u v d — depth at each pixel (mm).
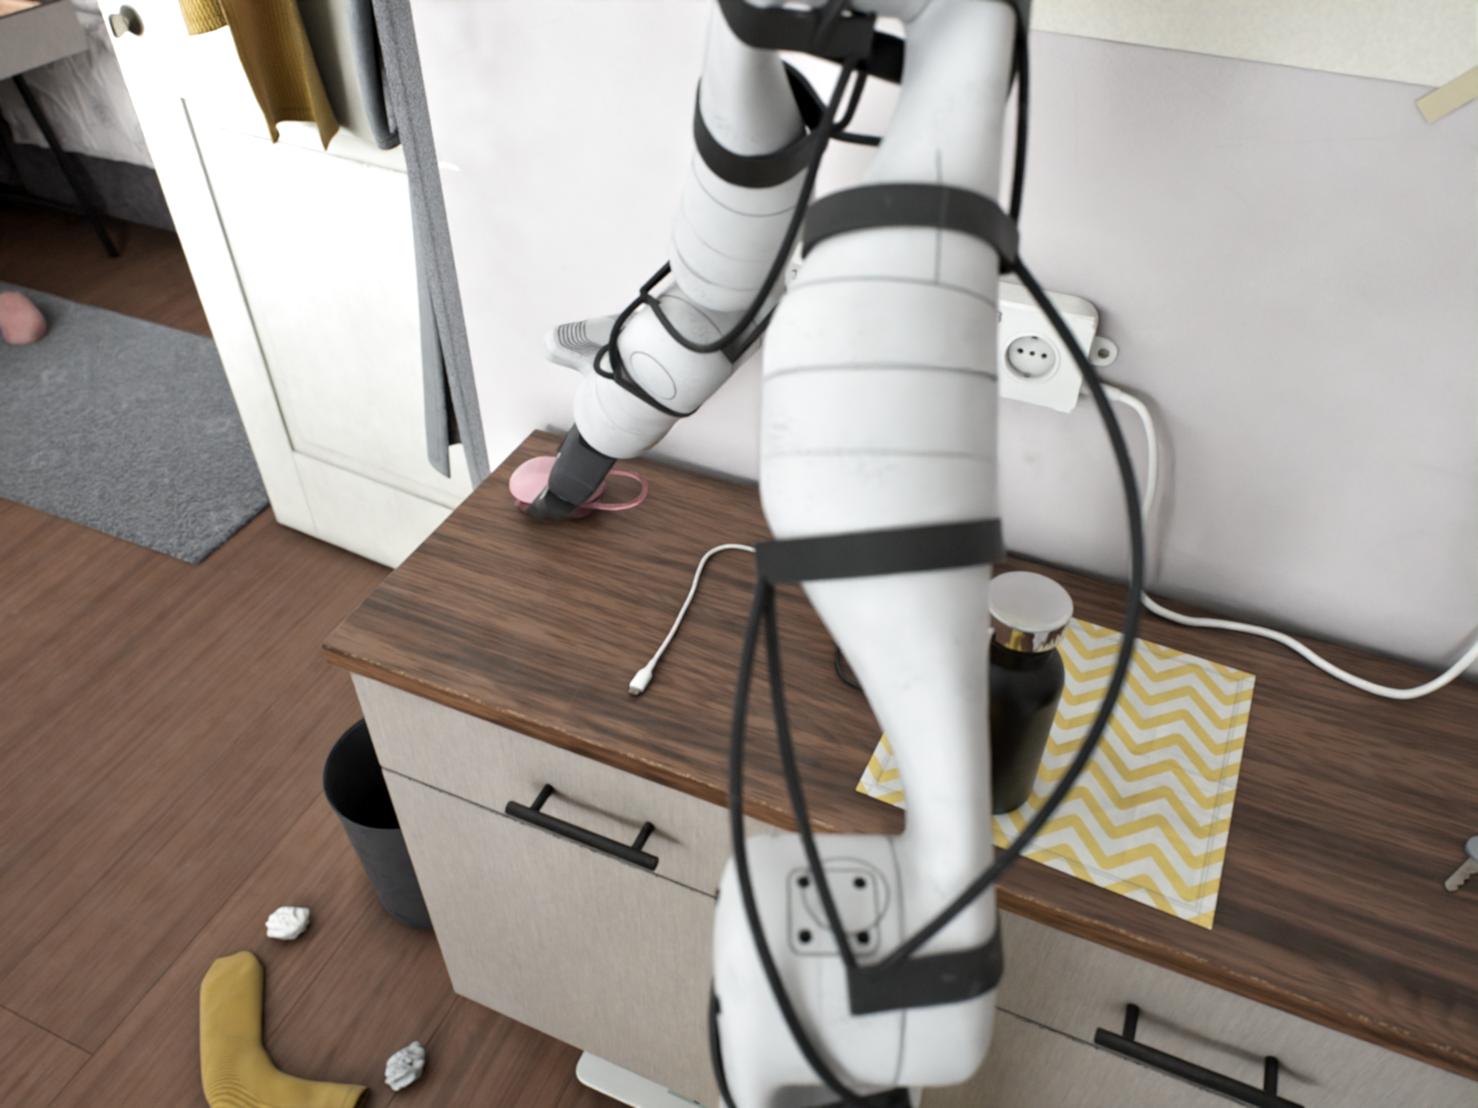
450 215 1058
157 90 1613
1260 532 921
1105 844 784
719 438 1095
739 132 504
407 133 1219
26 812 1680
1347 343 799
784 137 524
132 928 1537
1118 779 828
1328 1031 728
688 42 858
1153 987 774
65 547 2144
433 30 941
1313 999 700
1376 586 908
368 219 1571
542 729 868
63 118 2894
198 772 1741
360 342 1744
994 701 726
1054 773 831
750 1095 411
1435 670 934
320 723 1819
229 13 1329
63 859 1619
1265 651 933
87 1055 1403
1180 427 891
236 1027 1414
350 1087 1357
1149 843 785
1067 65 760
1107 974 786
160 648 1943
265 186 1630
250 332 1861
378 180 1517
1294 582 937
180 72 1568
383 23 1146
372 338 1724
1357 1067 739
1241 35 707
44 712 1829
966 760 394
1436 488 838
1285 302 799
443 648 923
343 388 1837
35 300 2868
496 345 1138
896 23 788
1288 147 737
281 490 2119
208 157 1658
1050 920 757
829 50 448
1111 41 740
